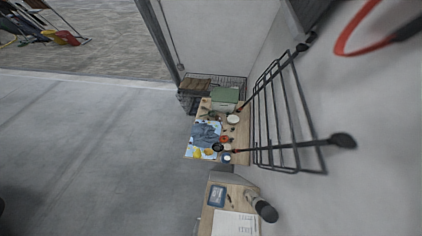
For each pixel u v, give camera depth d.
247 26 0.883
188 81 1.225
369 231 0.175
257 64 1.056
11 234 1.019
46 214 1.093
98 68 2.279
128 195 1.176
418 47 0.162
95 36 2.985
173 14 0.864
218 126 0.893
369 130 0.197
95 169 1.304
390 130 0.173
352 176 0.208
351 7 0.270
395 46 0.185
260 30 0.899
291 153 0.380
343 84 0.255
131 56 2.508
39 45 2.730
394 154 0.165
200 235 0.461
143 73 2.205
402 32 0.150
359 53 0.203
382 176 0.173
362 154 0.200
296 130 0.377
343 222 0.209
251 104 1.003
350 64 0.248
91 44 2.769
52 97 1.870
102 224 1.058
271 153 0.385
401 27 0.152
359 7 0.252
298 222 0.304
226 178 0.706
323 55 0.325
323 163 0.235
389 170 0.167
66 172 1.286
